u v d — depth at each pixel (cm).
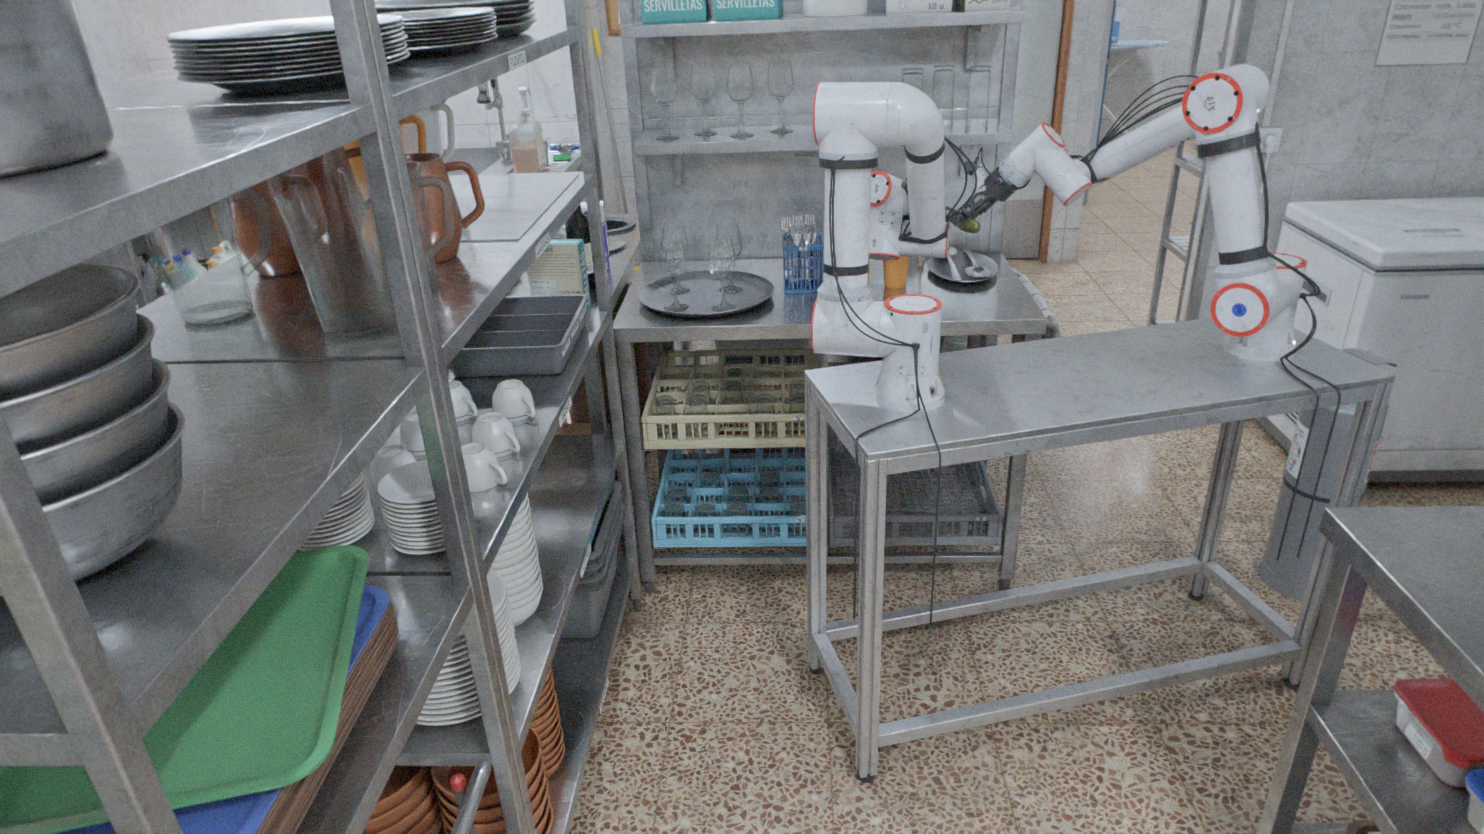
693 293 270.4
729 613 281.4
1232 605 275.6
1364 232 306.8
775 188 290.8
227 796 90.9
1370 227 311.5
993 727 236.7
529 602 183.0
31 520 58.8
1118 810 212.9
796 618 278.1
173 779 95.4
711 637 271.9
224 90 124.6
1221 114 190.4
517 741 158.1
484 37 170.1
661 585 295.2
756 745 234.4
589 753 234.2
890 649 264.3
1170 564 271.1
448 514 132.1
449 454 129.3
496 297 151.2
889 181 213.2
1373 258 293.5
